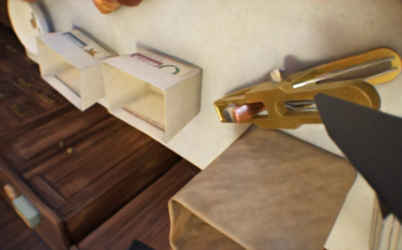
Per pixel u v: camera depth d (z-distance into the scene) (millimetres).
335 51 265
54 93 2014
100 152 1654
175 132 366
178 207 278
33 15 539
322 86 206
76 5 465
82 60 419
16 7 546
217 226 235
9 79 2078
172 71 353
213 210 247
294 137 331
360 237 342
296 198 263
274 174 284
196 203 250
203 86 382
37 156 1586
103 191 1455
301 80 265
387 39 237
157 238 1432
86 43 452
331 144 310
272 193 265
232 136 392
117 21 424
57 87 473
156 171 1789
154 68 356
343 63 256
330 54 269
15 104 1877
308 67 287
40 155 1594
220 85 364
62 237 1329
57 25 526
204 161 451
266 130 335
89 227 1486
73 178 1496
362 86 179
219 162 290
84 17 467
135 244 80
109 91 390
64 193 1430
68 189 1442
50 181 1473
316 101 53
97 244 1374
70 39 450
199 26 343
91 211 1439
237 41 322
